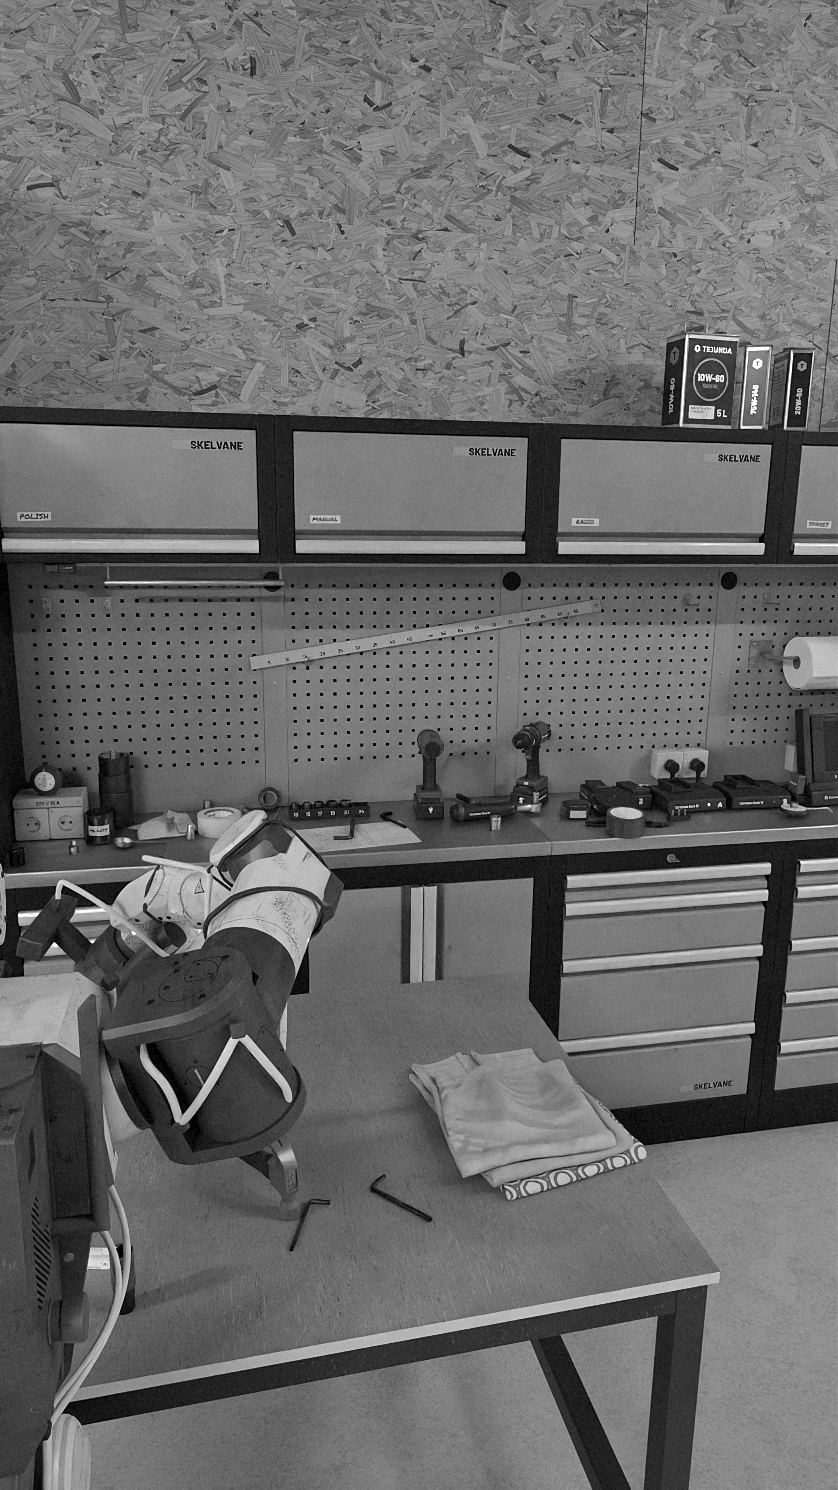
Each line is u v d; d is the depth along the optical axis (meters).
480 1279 1.287
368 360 2.618
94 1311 1.229
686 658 2.969
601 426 2.500
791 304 2.818
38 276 2.416
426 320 2.625
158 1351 1.171
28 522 2.279
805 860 2.711
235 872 0.992
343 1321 1.218
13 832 2.478
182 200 2.441
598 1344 2.149
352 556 2.447
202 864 2.362
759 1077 2.855
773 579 2.968
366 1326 1.211
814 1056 2.879
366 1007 1.993
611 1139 1.506
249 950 0.843
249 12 2.377
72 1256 0.737
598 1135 1.509
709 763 3.066
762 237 2.757
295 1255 1.325
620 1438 1.931
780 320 2.823
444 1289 1.270
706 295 2.762
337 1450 1.899
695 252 2.729
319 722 2.783
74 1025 0.756
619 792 2.785
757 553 2.661
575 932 2.619
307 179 2.488
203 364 2.538
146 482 2.312
